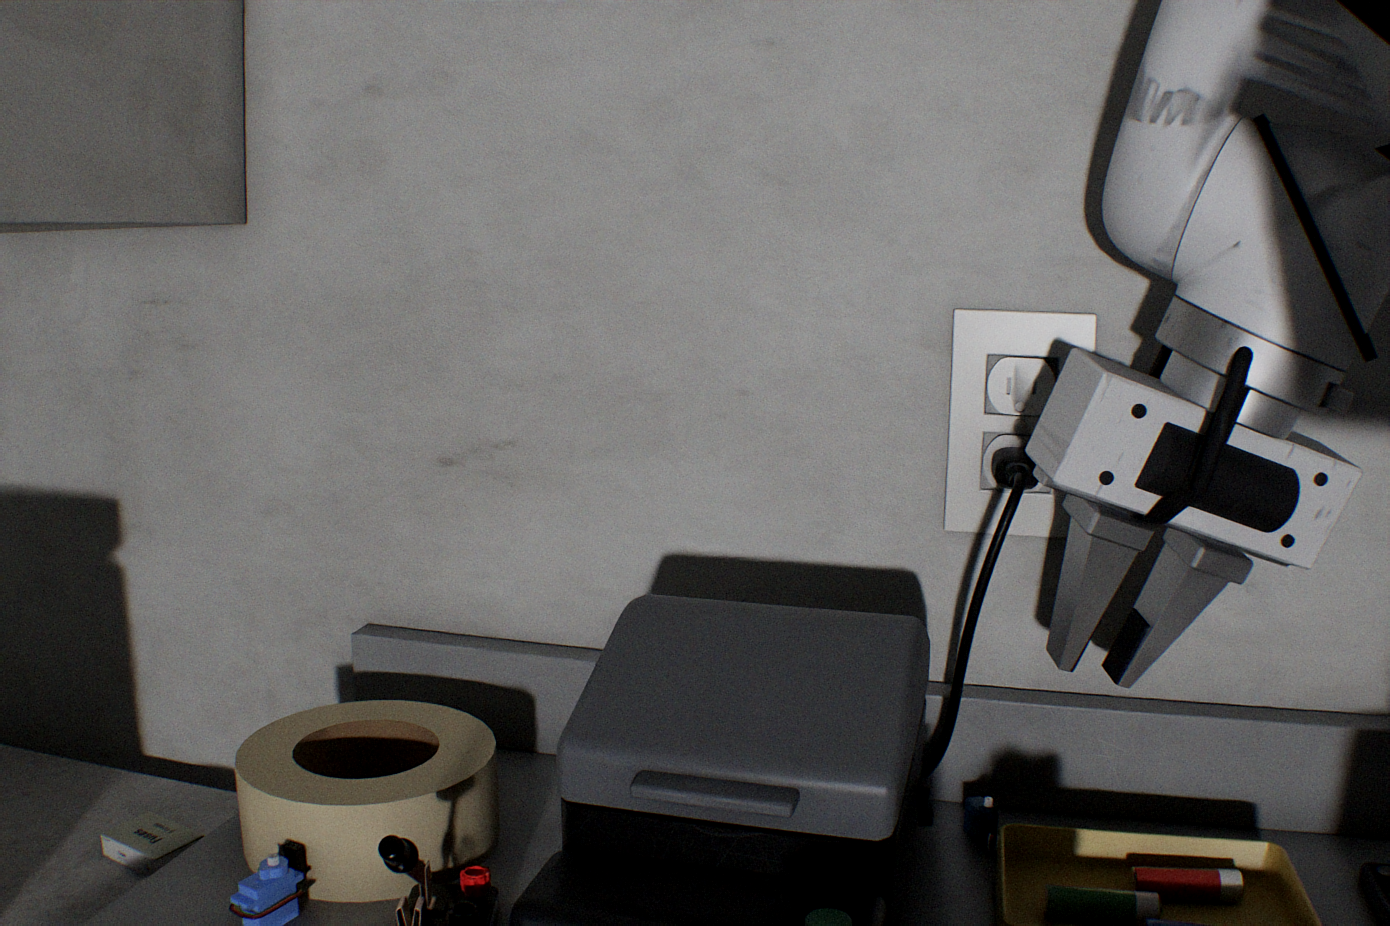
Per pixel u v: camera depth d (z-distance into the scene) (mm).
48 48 516
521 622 679
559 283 637
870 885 420
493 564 678
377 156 652
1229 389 437
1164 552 516
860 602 624
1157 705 581
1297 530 485
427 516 684
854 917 398
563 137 622
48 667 788
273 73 661
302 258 676
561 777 446
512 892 518
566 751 443
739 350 617
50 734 800
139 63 577
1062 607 514
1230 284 443
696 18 592
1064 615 511
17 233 731
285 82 660
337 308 676
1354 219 415
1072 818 587
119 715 777
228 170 658
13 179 504
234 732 752
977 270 578
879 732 433
